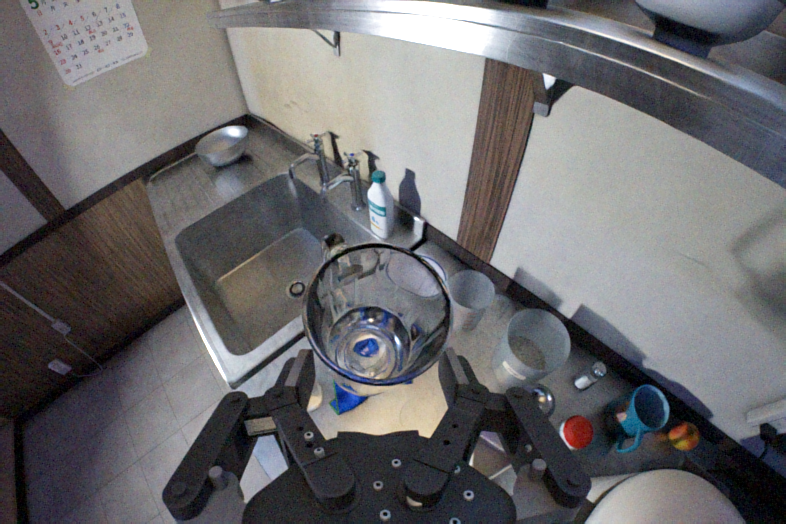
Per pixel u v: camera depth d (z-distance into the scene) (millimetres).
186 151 1242
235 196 983
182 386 1323
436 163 650
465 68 460
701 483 226
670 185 317
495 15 157
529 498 75
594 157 386
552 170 453
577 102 360
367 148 808
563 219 486
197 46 1016
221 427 94
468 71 460
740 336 309
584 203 439
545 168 461
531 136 448
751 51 171
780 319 252
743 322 299
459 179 626
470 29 175
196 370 1391
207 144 1153
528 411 108
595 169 395
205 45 1038
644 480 249
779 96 93
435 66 500
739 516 186
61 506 807
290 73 877
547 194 485
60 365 1113
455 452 85
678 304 380
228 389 1336
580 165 411
